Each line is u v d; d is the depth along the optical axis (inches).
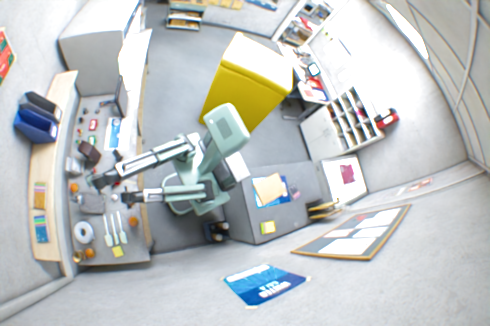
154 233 72.37
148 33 69.10
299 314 15.39
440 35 15.31
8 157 11.30
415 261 14.39
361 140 95.50
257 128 121.06
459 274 5.96
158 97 97.07
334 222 61.19
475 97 13.62
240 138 26.96
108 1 31.65
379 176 92.92
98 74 40.98
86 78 39.54
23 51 10.14
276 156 119.66
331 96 119.98
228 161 43.36
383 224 34.86
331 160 89.92
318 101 116.70
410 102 69.19
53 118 23.20
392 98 79.41
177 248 74.51
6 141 10.60
